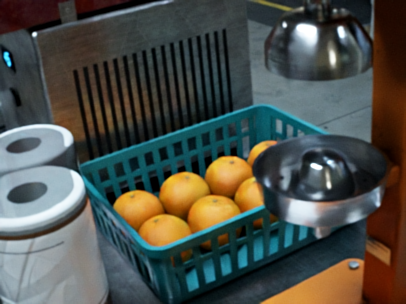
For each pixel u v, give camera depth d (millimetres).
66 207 569
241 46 1037
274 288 779
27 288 580
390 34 559
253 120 1047
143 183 1054
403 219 627
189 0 957
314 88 3780
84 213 593
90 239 606
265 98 3713
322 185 550
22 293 584
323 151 571
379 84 593
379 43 575
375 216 656
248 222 761
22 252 560
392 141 600
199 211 832
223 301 767
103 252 886
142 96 974
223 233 746
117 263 860
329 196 551
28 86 965
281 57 493
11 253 562
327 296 733
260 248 852
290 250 837
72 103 918
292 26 490
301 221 536
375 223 659
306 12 501
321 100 3608
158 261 724
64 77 897
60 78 894
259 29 5006
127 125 978
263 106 1042
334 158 558
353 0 5611
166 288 751
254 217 763
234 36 1023
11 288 586
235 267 792
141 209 855
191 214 840
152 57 959
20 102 1063
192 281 803
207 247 836
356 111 3425
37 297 585
